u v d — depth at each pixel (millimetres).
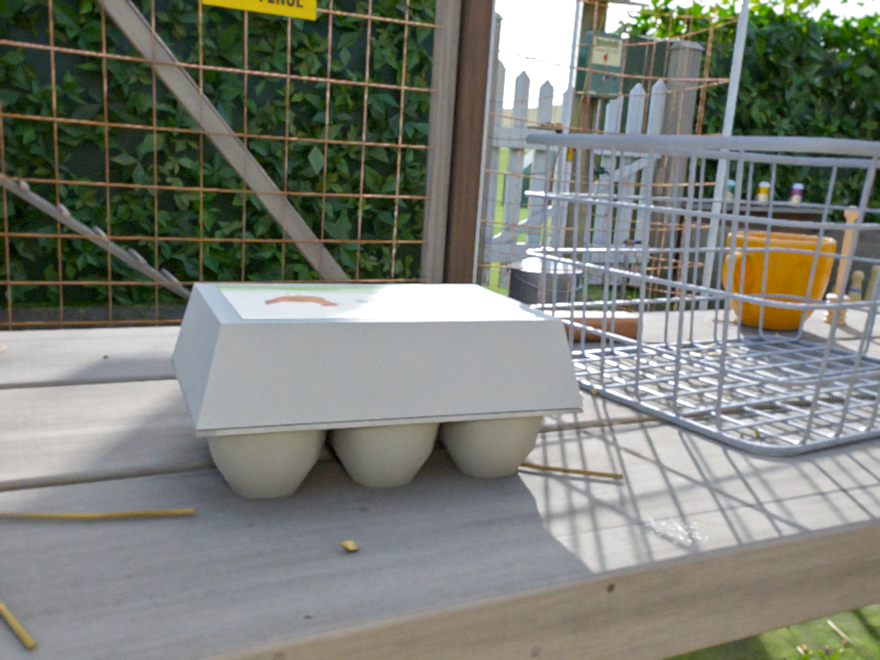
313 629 236
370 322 313
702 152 624
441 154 1704
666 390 519
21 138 2695
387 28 3159
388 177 3246
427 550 287
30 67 2698
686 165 3778
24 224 2729
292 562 273
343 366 309
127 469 342
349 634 239
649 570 289
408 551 285
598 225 3723
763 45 3955
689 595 300
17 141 2698
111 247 2216
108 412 408
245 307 324
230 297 343
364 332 312
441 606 253
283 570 267
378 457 326
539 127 3112
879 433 450
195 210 2994
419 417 320
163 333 581
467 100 1690
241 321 299
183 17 2803
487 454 346
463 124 1697
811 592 331
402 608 249
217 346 292
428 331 322
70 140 2779
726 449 415
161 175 2948
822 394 535
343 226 3236
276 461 309
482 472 353
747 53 3950
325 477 345
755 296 685
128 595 247
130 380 471
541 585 270
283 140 3110
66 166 2808
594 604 280
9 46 2666
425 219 1742
